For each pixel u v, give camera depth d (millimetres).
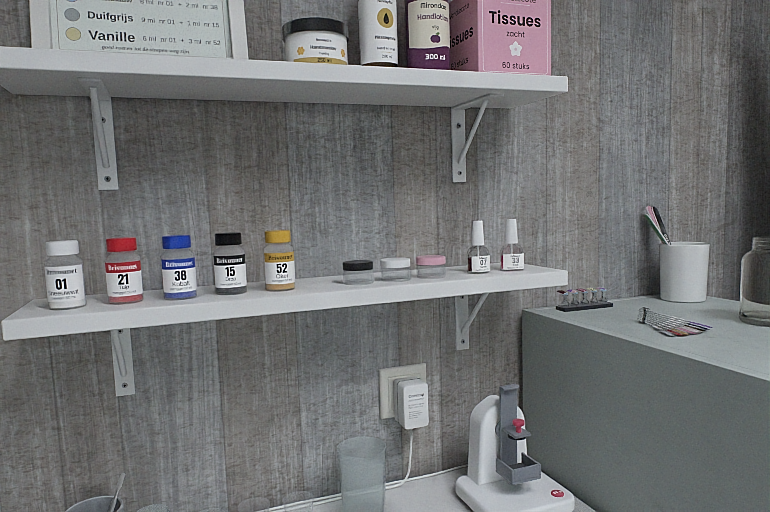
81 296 666
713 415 648
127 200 772
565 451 905
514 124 971
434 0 788
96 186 758
